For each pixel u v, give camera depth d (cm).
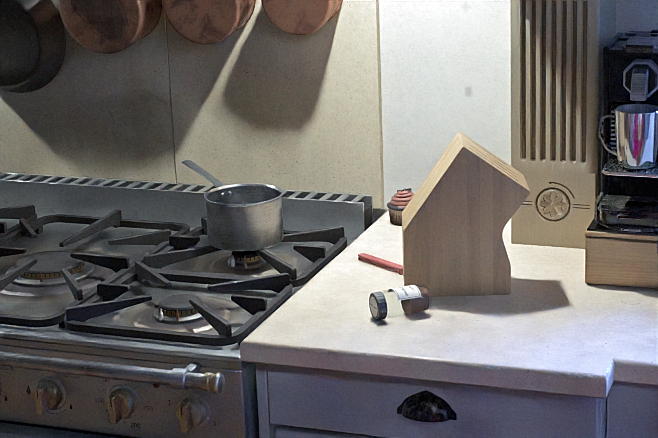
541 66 253.7
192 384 222.4
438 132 281.1
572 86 253.0
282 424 229.2
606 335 220.1
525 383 209.8
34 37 294.8
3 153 313.0
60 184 303.2
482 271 237.6
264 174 293.6
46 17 294.9
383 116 283.9
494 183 233.5
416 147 283.4
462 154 232.3
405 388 220.3
